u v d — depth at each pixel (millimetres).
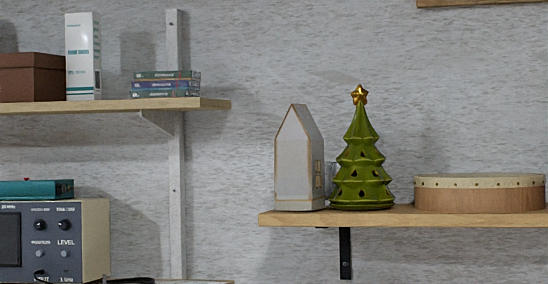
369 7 1945
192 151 2037
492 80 1888
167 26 2015
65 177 2108
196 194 2036
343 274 1954
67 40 1958
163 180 2053
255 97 2003
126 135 2073
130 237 2072
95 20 1949
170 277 2051
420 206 1741
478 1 1871
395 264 1936
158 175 2056
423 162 1921
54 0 2111
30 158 2128
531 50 1869
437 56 1913
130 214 2072
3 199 1971
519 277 1878
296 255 1985
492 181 1662
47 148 2118
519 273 1878
